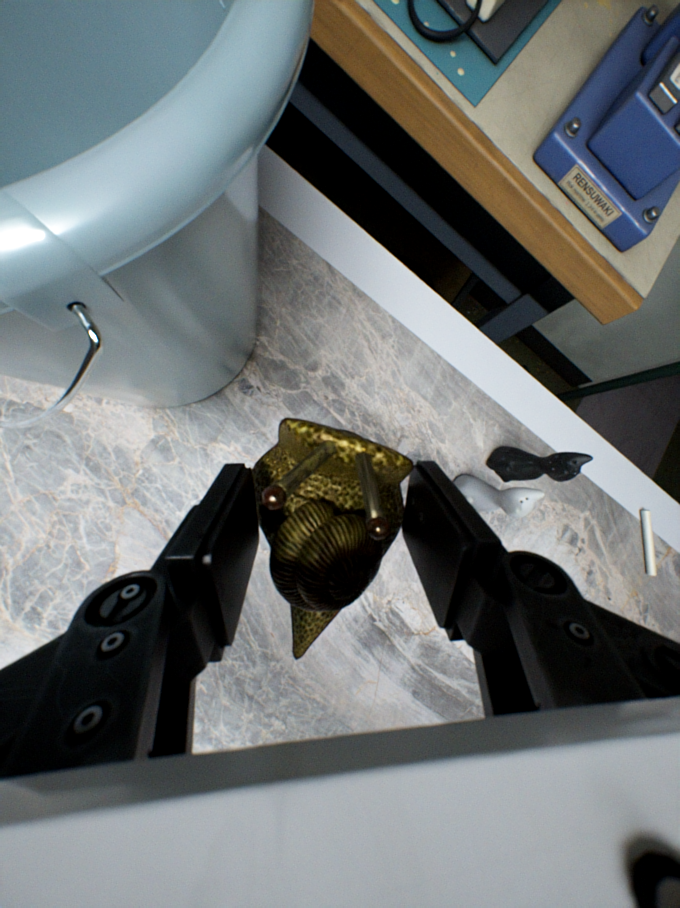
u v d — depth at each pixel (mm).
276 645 322
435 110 284
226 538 63
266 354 338
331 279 361
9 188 62
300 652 94
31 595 275
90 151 66
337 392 355
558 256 327
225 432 322
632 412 1528
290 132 997
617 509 446
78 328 116
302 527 76
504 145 295
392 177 417
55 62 194
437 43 280
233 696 309
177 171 72
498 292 471
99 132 232
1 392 278
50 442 285
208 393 297
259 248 343
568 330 1210
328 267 361
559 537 418
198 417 317
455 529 63
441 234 445
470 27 283
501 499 298
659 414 1572
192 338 177
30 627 273
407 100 290
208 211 114
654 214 290
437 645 366
